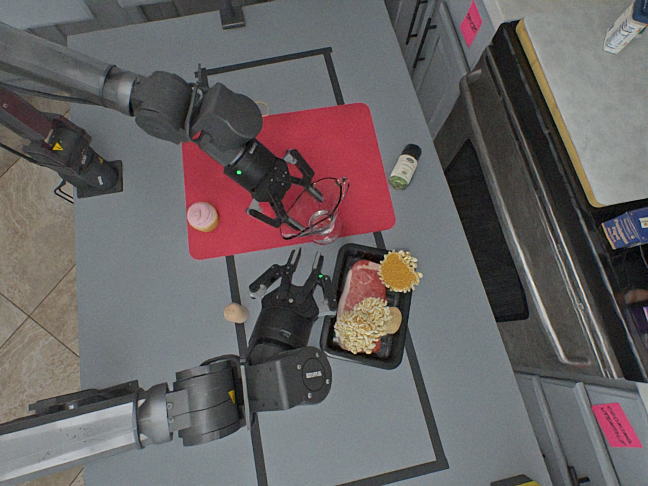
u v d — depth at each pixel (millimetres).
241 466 630
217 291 714
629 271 600
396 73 861
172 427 316
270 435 644
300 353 355
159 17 1418
